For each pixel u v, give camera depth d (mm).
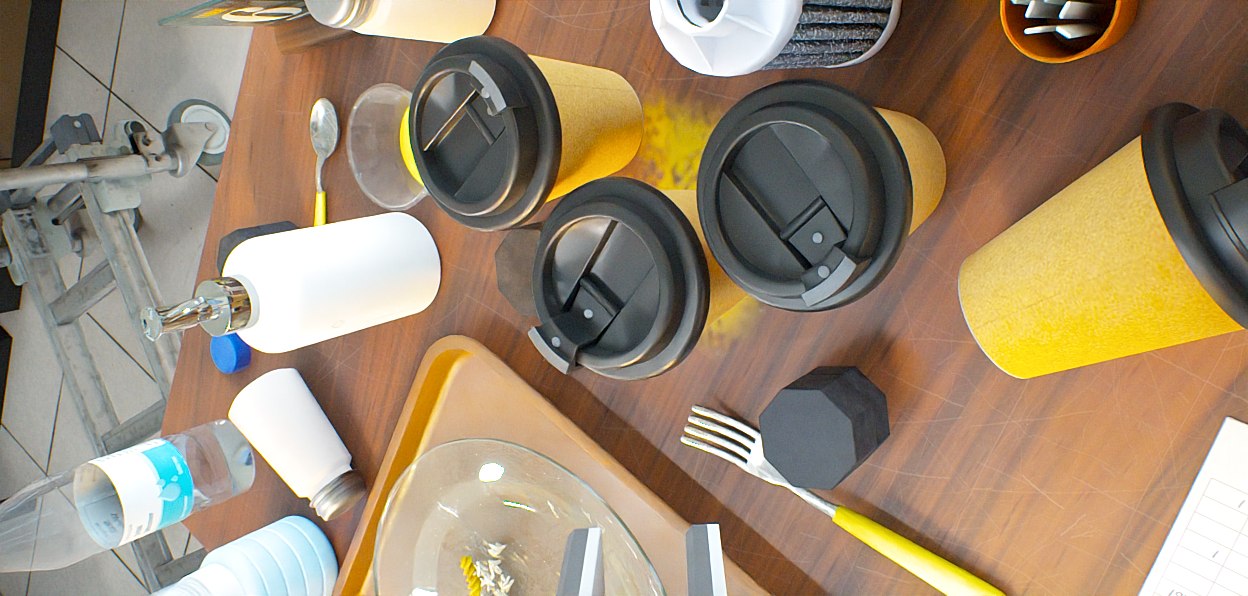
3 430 2706
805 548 583
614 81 577
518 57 499
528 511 689
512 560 705
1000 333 440
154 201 2159
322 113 730
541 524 685
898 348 532
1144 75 449
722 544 613
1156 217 378
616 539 652
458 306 695
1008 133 484
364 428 769
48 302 1940
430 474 734
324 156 729
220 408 864
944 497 533
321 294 614
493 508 706
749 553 604
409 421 710
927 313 520
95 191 1761
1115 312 402
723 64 419
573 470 661
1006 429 509
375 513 749
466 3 607
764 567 600
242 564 759
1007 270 434
